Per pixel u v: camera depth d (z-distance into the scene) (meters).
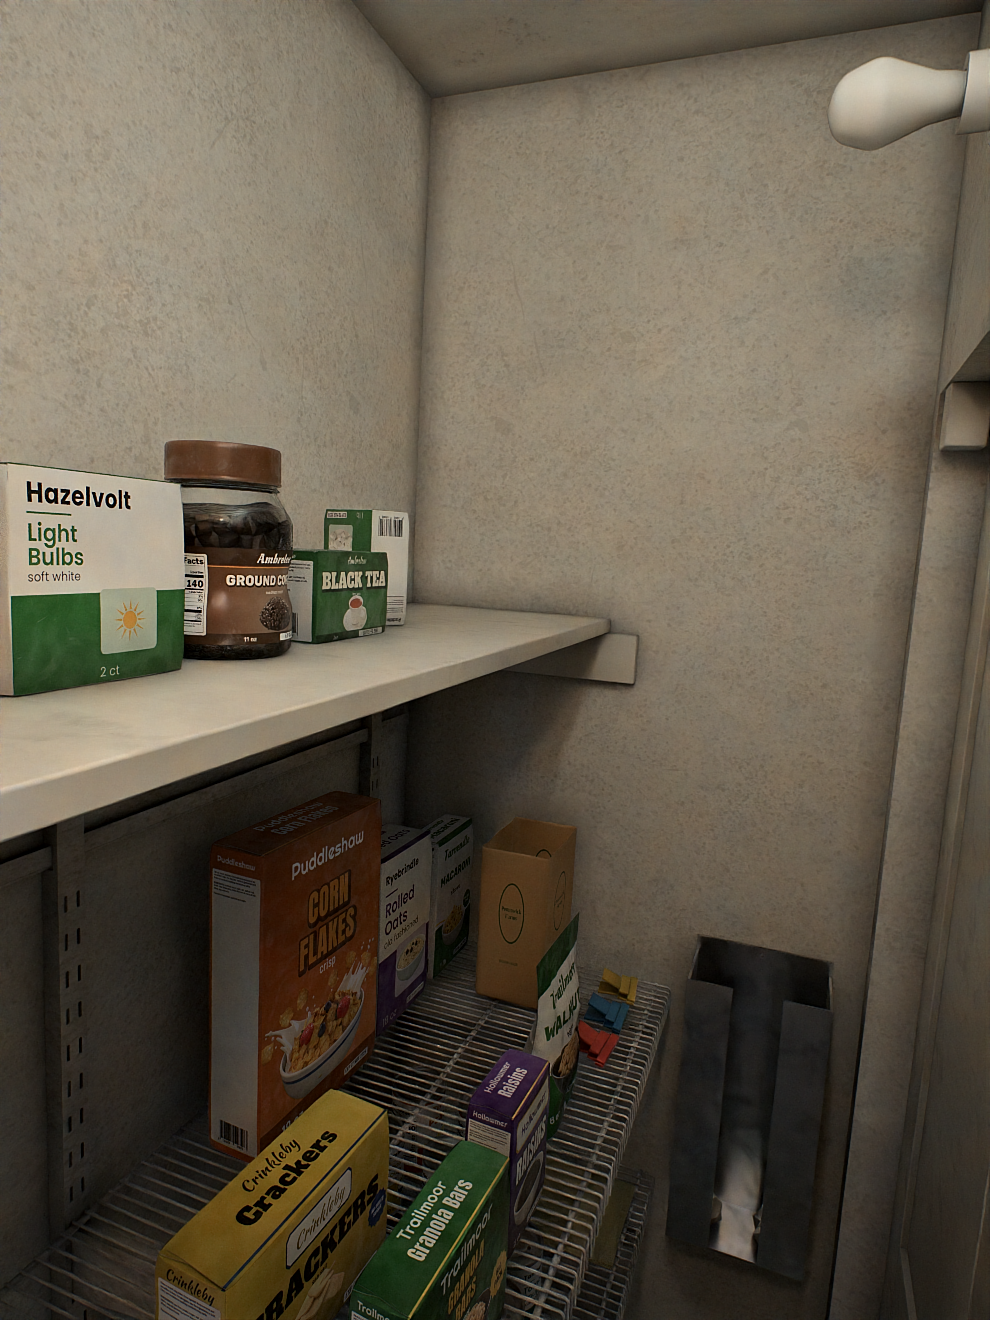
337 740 1.039
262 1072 0.749
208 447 0.561
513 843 1.171
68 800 0.302
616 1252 1.027
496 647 0.732
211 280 0.769
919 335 0.953
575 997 0.858
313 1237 0.577
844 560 1.007
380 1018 0.970
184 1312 0.513
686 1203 1.074
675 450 1.065
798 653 1.037
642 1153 1.186
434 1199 0.564
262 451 0.579
